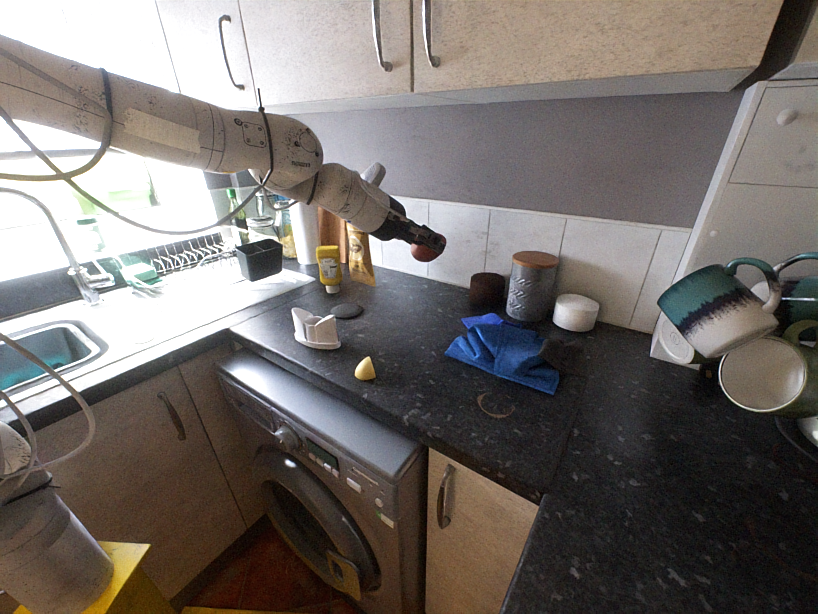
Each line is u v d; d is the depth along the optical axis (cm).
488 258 103.0
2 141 88.3
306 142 41.1
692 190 70.7
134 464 80.9
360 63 67.7
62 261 106.6
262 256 107.3
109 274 102.6
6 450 39.2
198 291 102.6
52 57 27.2
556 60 49.7
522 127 84.1
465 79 57.8
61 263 104.9
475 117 89.5
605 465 51.6
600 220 81.8
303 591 113.8
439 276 116.2
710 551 40.7
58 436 67.5
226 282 119.4
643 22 43.0
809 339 47.6
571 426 58.4
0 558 40.2
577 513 45.1
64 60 27.7
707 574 38.5
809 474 49.7
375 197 52.7
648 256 79.2
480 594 74.0
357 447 62.9
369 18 63.0
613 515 44.8
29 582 43.2
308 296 106.3
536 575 38.7
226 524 109.0
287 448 72.5
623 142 74.0
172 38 98.1
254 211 142.2
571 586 37.7
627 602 36.3
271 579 116.9
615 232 81.1
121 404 75.3
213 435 96.6
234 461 105.0
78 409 67.5
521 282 87.1
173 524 93.6
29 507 42.0
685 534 42.5
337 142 119.0
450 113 92.8
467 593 77.2
